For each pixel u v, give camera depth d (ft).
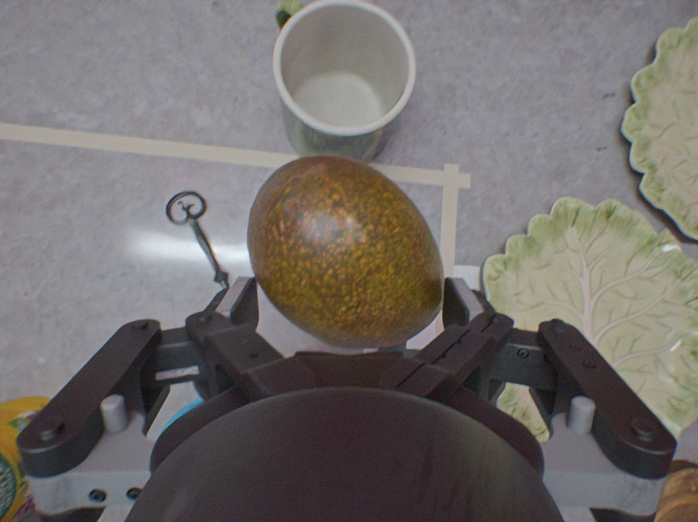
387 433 0.190
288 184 0.523
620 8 1.322
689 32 1.257
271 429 0.196
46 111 1.166
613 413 0.333
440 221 1.222
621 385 0.367
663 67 1.253
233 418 0.215
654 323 1.217
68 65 1.180
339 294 0.513
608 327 1.203
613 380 0.373
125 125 1.178
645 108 1.238
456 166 1.238
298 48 1.029
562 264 1.211
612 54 1.307
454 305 0.560
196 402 1.117
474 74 1.267
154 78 1.195
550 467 0.316
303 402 0.210
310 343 1.166
